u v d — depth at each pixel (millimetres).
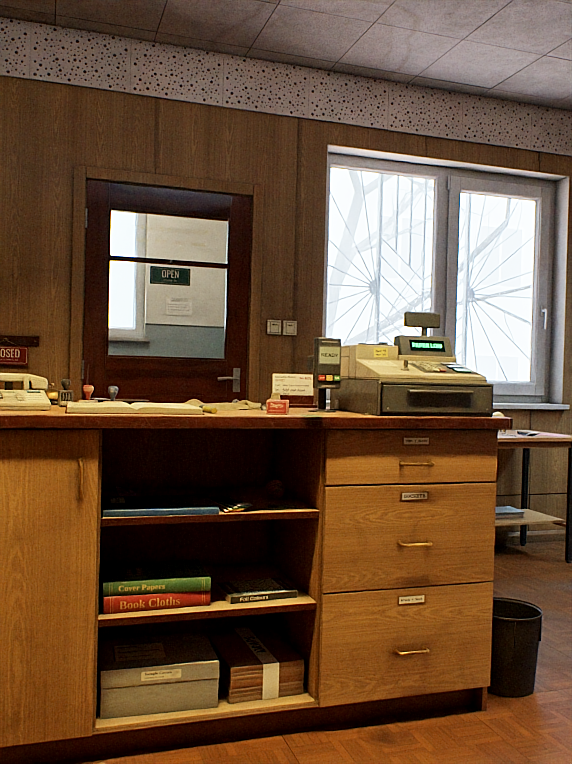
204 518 2038
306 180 4245
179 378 4039
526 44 3855
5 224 3743
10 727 1873
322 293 4291
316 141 4258
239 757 2017
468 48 3922
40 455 1881
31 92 3768
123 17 3677
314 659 2159
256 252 4144
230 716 2075
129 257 3942
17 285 3767
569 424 4857
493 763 2021
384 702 2279
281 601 2151
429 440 2230
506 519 4284
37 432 1878
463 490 2273
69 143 3831
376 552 2184
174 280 4003
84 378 3881
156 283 3974
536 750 2098
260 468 2584
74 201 3830
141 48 3923
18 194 3759
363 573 2173
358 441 2158
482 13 3540
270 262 4187
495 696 2446
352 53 4020
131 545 2450
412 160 4542
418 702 2317
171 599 2055
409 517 2216
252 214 4147
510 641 2426
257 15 3618
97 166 3878
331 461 2133
